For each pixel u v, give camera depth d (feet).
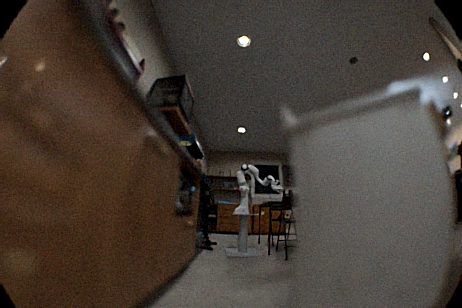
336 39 4.000
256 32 4.525
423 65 2.453
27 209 0.314
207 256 5.083
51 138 0.534
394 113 1.044
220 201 13.374
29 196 0.352
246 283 2.886
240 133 12.183
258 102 8.579
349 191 1.319
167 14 3.651
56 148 0.585
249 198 13.920
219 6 3.541
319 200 1.539
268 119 10.131
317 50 4.788
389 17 1.799
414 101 0.821
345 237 1.198
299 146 1.911
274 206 8.788
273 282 2.866
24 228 0.254
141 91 1.434
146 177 1.812
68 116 0.657
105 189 1.092
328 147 1.618
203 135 12.743
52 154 0.564
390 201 0.954
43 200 0.463
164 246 2.238
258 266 4.122
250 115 9.854
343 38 3.831
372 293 0.711
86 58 0.668
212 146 14.764
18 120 0.247
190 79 7.038
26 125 0.317
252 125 10.983
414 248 0.577
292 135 2.030
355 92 6.430
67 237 0.600
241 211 6.439
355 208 1.220
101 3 1.164
